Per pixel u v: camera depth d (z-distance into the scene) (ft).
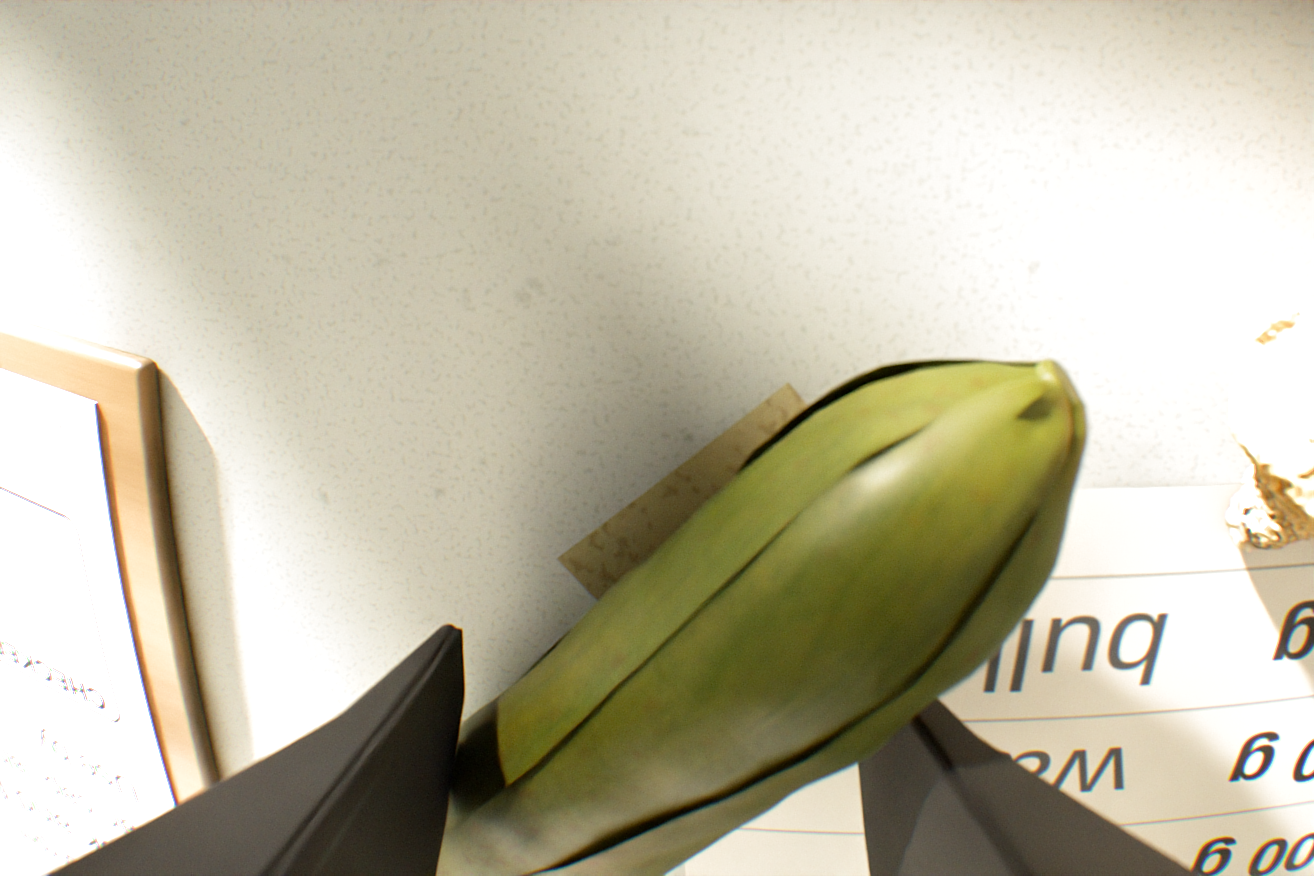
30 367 0.386
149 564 0.406
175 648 0.422
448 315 0.357
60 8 0.347
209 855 0.164
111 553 0.406
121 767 0.465
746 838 0.413
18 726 0.482
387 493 0.386
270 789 0.199
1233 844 0.379
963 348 0.331
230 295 0.371
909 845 0.257
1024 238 0.317
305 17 0.332
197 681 0.442
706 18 0.312
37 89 0.360
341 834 0.202
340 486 0.389
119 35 0.346
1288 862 0.379
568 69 0.324
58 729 0.469
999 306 0.325
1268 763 0.362
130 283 0.379
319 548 0.401
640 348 0.349
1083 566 0.346
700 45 0.315
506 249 0.346
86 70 0.353
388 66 0.333
